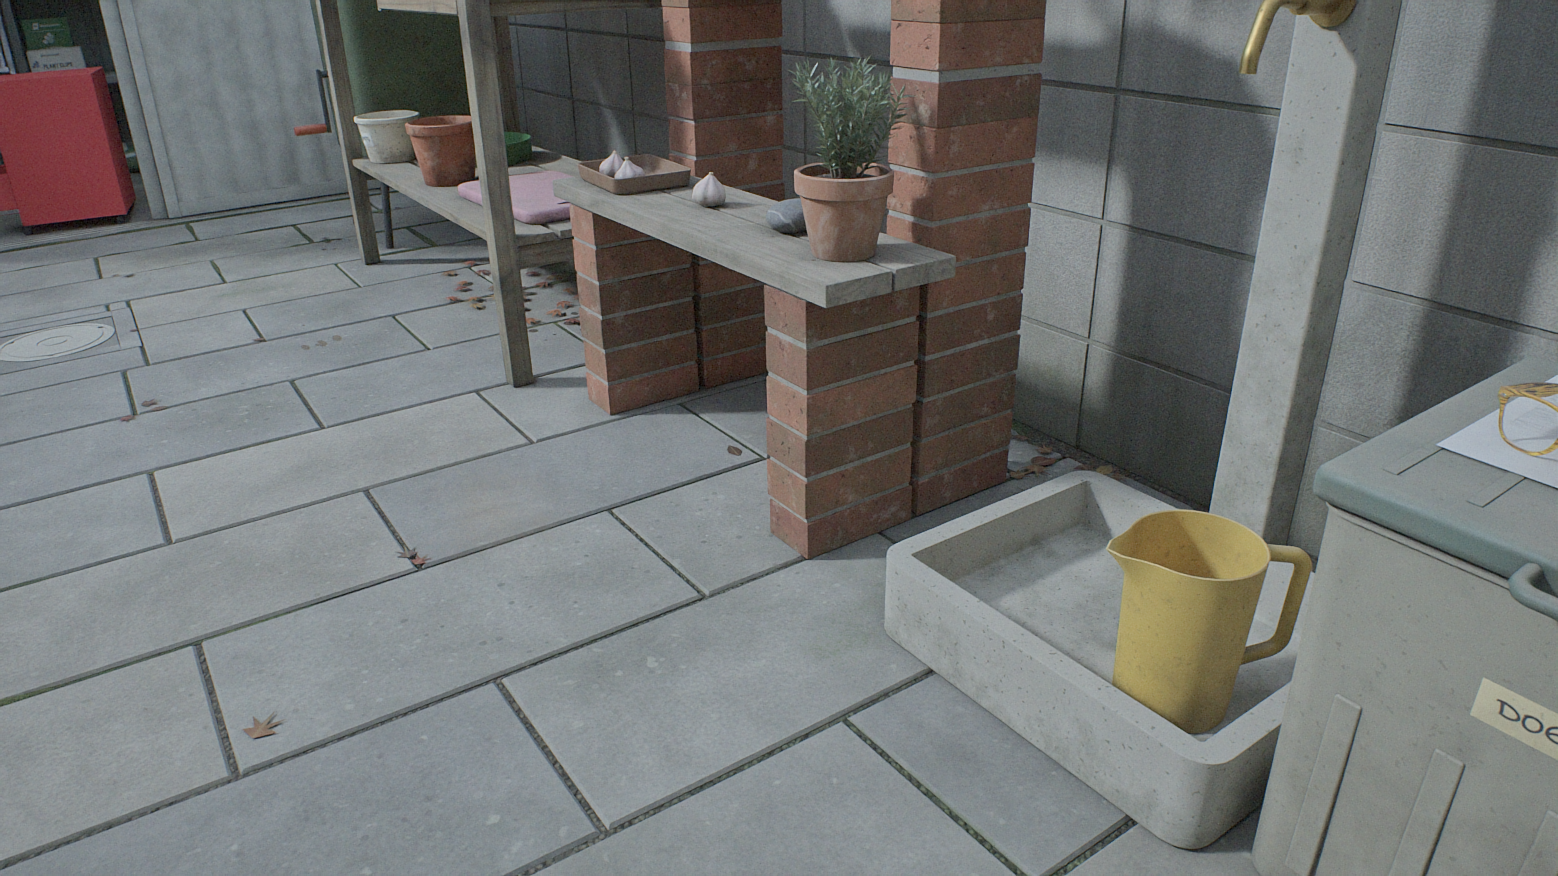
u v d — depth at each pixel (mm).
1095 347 1689
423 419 1939
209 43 3396
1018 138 1426
